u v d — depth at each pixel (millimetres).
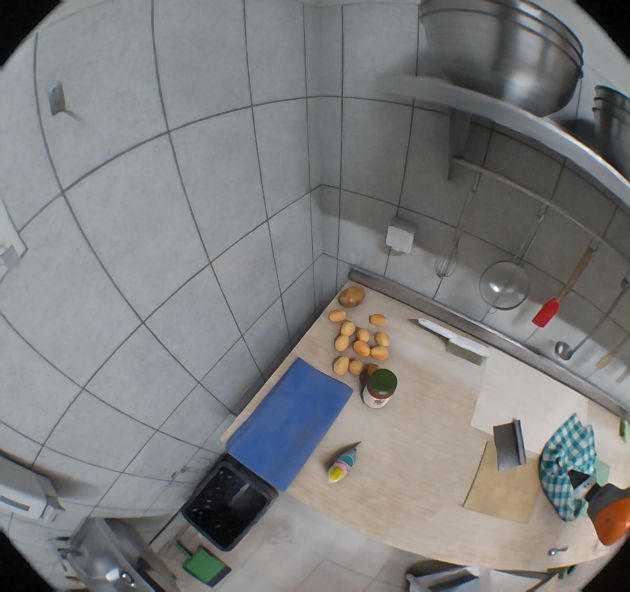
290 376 697
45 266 200
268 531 932
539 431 507
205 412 720
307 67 449
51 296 222
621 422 361
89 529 259
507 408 587
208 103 324
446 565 675
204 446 784
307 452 547
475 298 712
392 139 546
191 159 364
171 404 562
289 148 567
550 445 459
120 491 420
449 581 520
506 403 599
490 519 368
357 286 860
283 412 631
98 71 127
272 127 483
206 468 856
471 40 136
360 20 324
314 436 572
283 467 521
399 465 529
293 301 959
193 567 682
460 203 556
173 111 280
